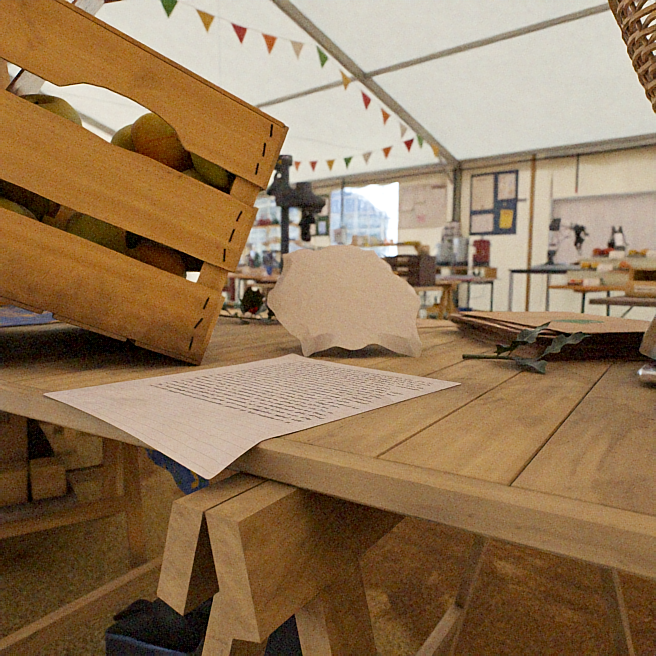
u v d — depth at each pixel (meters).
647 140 5.974
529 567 1.666
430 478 0.279
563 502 0.252
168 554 0.308
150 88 0.543
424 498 0.279
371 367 0.593
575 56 5.108
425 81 6.015
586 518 0.240
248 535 0.283
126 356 0.647
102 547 1.758
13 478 1.523
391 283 0.764
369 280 0.766
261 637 0.278
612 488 0.269
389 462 0.302
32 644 1.050
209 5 5.578
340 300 0.721
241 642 0.372
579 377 0.550
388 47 5.605
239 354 0.671
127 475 1.670
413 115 6.756
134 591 1.243
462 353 0.699
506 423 0.382
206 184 0.615
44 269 0.518
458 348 0.742
